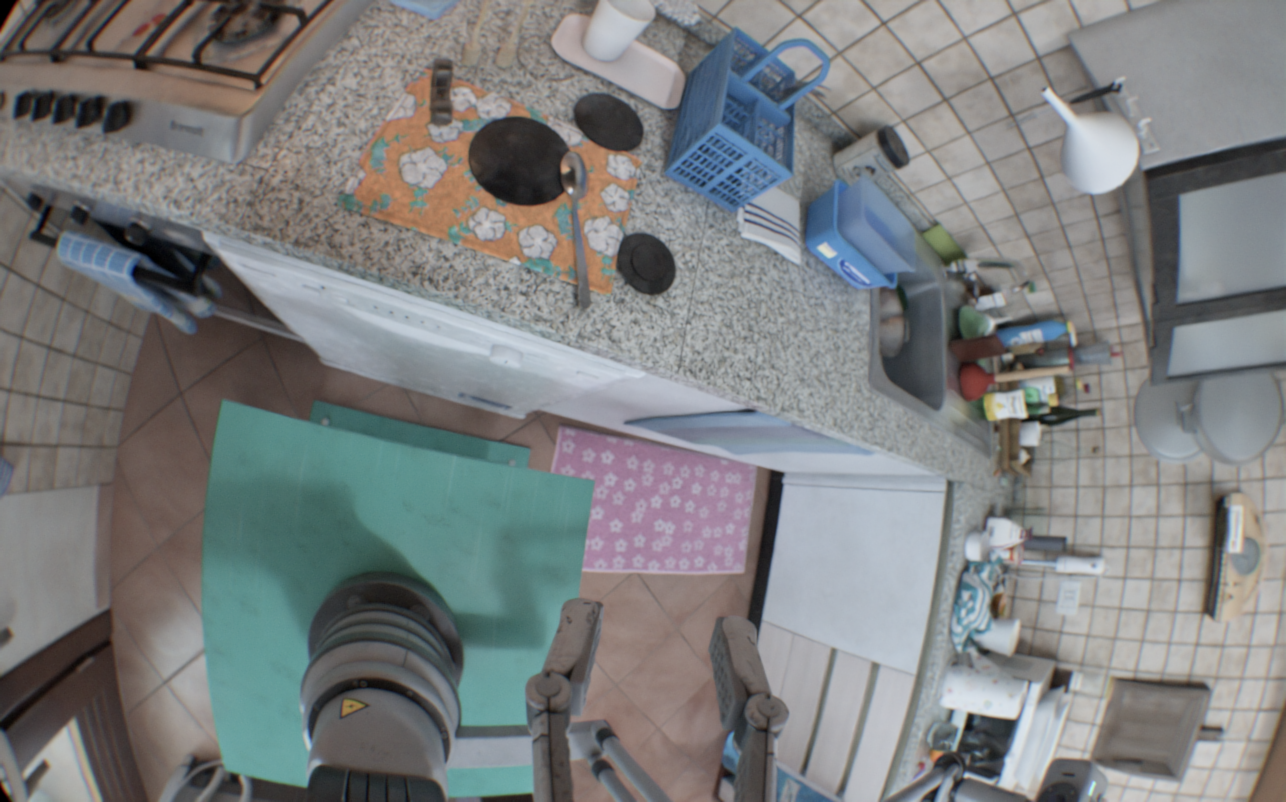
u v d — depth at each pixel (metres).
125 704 0.353
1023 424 1.183
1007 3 0.366
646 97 0.515
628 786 1.272
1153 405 0.910
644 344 0.488
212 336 0.724
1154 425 0.898
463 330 0.449
